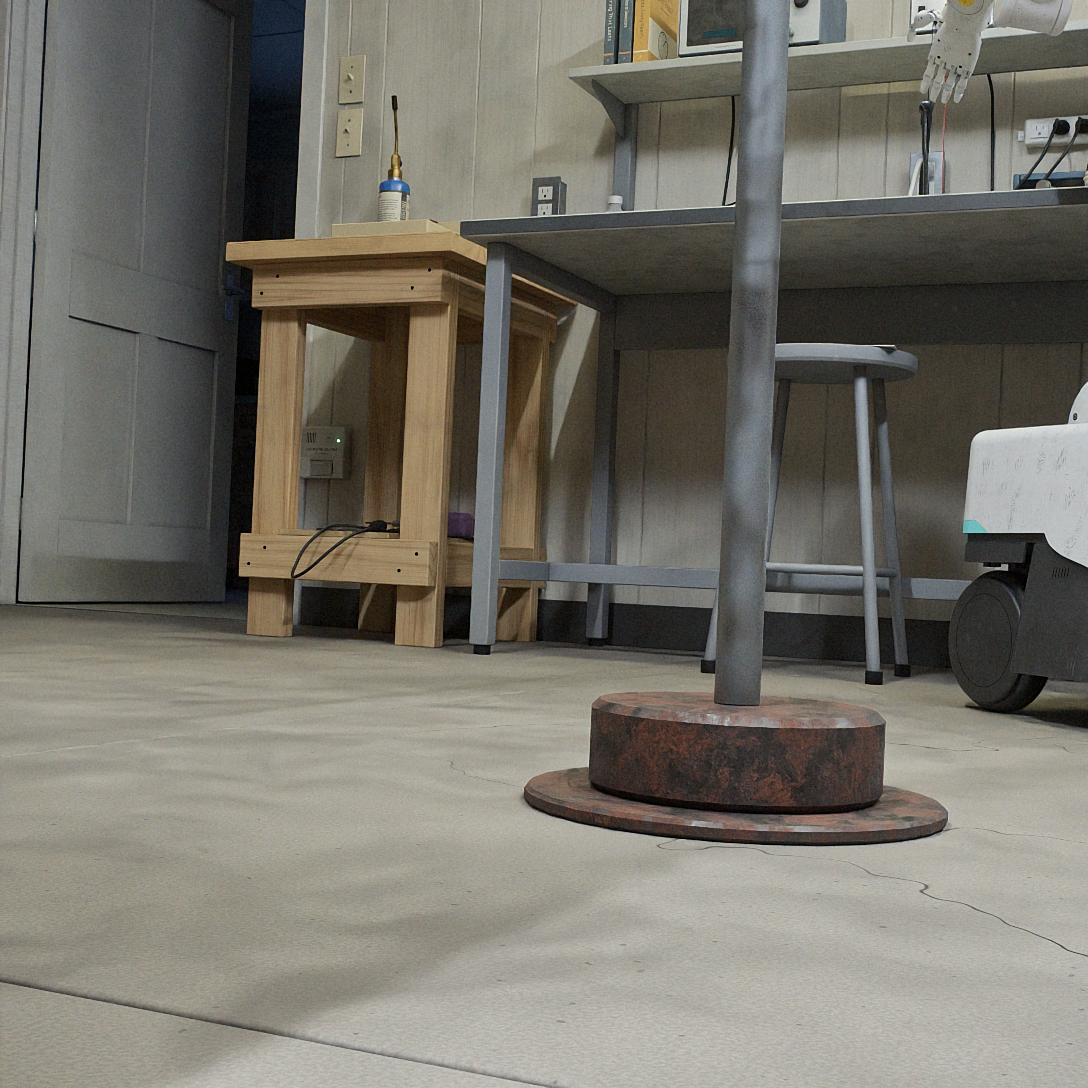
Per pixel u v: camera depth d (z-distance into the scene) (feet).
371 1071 1.686
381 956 2.177
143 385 15.689
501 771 4.191
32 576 14.318
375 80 12.497
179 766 4.006
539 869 2.855
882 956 2.308
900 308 10.450
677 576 9.997
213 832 3.083
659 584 10.045
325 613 12.512
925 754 5.084
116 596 15.421
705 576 9.921
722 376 11.247
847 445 10.864
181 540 16.352
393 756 4.409
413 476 10.210
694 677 8.369
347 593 12.435
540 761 4.446
